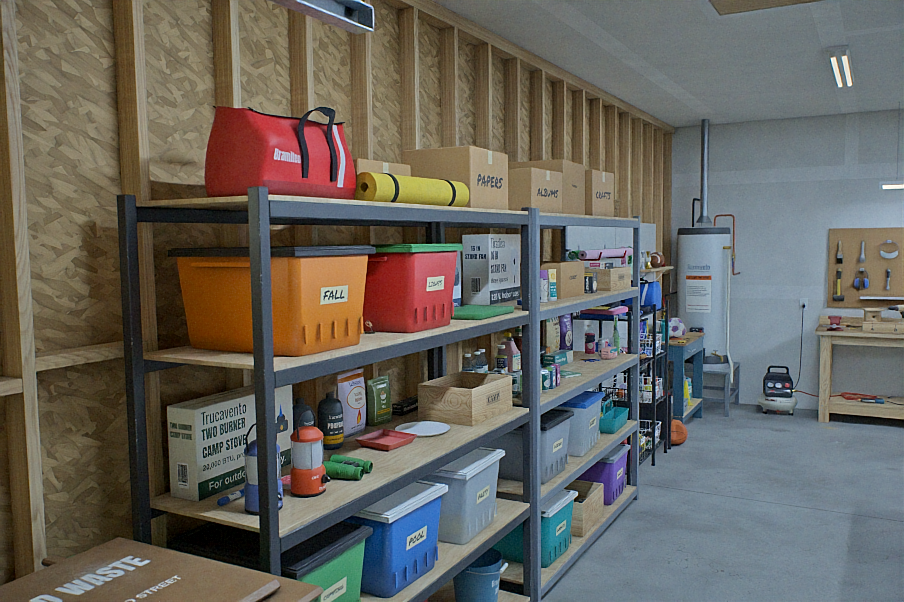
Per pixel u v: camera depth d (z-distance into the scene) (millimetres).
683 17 4215
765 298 8119
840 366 7821
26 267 2056
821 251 7824
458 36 4260
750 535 4644
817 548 4438
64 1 2226
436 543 2922
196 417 2335
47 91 2188
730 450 6494
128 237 2252
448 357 4235
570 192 4258
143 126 2370
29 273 2064
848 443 6663
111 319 2392
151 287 2412
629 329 5389
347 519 2694
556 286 4243
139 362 2298
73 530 2298
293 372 2126
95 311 2342
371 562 2688
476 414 3279
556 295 4116
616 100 6561
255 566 2247
